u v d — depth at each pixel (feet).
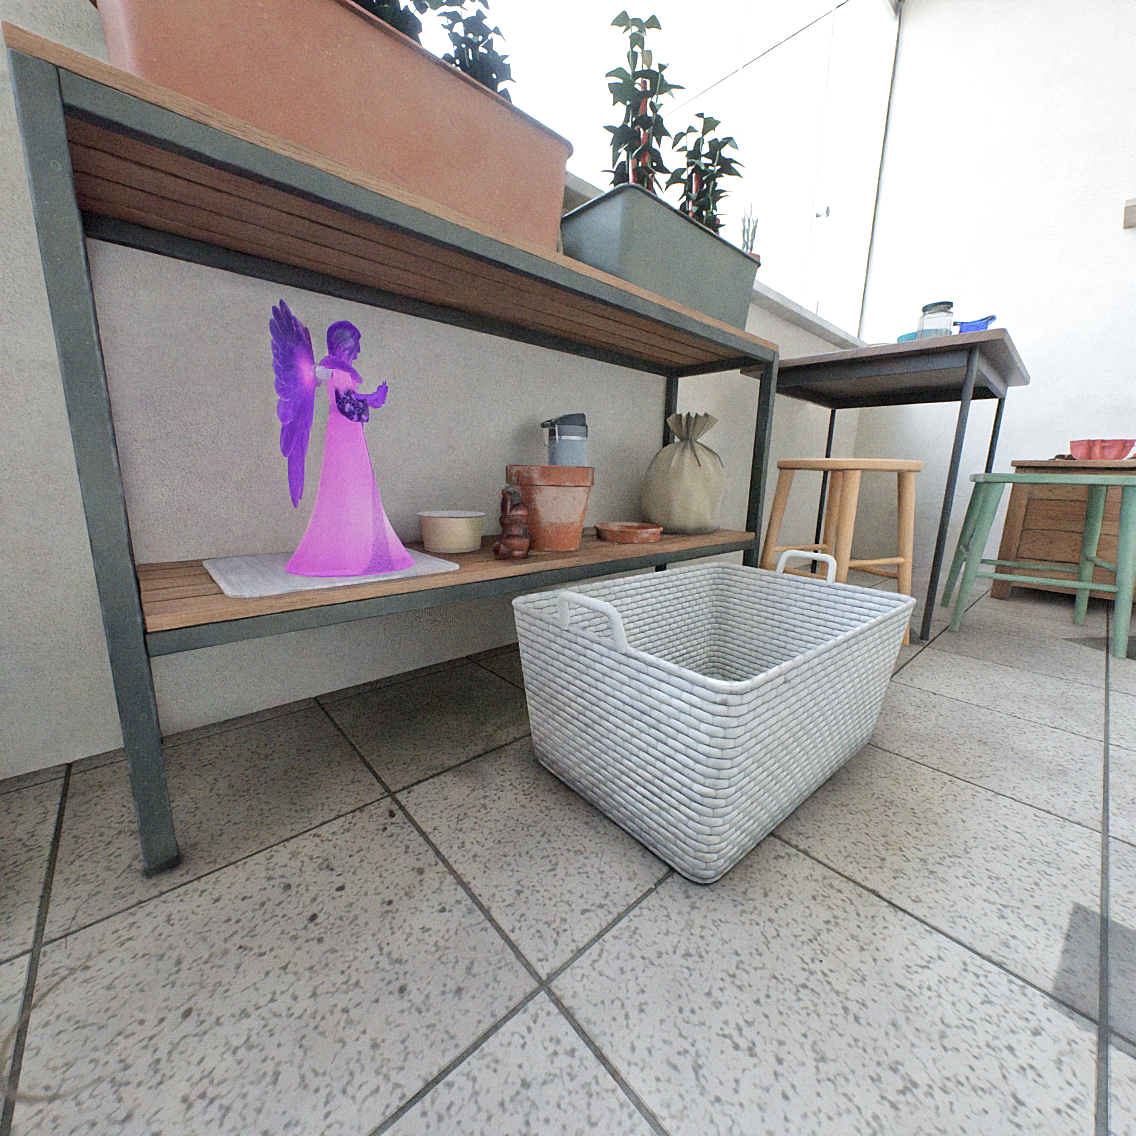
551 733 2.041
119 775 2.038
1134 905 1.533
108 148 1.473
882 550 7.720
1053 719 2.724
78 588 2.055
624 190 2.567
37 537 1.952
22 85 1.130
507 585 2.323
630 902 1.499
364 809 1.873
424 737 2.382
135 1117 0.981
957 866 1.670
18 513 1.907
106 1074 1.048
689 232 2.913
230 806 1.872
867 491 7.783
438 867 1.611
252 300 2.295
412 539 3.025
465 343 3.051
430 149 1.859
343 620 1.830
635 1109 1.012
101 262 1.948
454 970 1.283
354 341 1.944
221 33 1.415
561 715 1.951
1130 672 3.432
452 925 1.408
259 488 2.436
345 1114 0.993
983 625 4.458
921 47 6.686
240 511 2.398
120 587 1.386
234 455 2.345
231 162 1.405
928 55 6.641
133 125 1.263
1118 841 1.806
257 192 1.693
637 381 4.165
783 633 2.813
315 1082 1.044
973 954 1.362
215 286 2.196
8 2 1.699
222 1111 0.993
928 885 1.590
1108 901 1.550
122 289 2.000
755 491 3.892
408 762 2.177
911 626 4.372
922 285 6.970
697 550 3.389
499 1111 1.003
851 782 2.116
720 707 1.339
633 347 3.673
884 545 7.691
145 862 1.533
